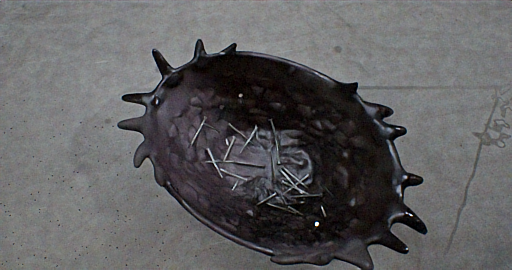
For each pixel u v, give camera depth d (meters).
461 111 1.087
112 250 0.992
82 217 1.014
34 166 1.052
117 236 1.001
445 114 1.084
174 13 1.177
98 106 1.097
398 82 1.111
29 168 1.050
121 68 1.129
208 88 0.865
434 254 0.984
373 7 1.178
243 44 1.147
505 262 0.978
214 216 0.764
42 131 1.078
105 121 1.085
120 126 0.796
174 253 0.989
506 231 0.998
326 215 0.788
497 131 1.070
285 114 0.871
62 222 1.011
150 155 0.782
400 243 0.699
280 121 0.881
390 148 0.774
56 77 1.122
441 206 1.016
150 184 1.037
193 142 0.848
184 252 0.989
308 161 0.869
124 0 1.190
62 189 1.035
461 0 1.183
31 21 1.173
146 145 0.786
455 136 1.067
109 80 1.119
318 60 1.131
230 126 0.875
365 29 1.158
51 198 1.028
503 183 1.031
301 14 1.173
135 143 1.067
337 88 0.810
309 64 1.128
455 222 1.005
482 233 0.997
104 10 1.181
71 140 1.071
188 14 1.175
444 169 1.043
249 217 0.800
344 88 0.801
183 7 1.182
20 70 1.129
